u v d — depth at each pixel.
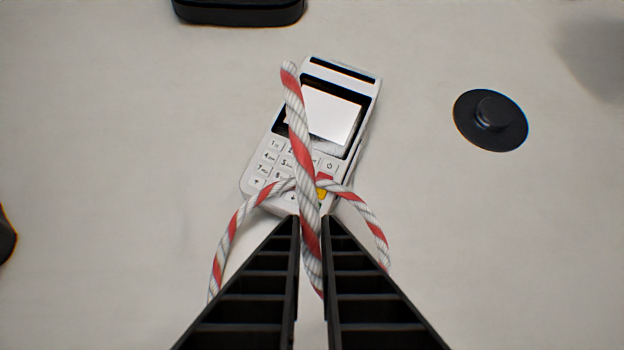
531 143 0.351
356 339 0.091
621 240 0.306
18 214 0.286
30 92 0.346
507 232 0.303
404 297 0.102
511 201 0.318
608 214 0.318
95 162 0.313
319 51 0.396
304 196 0.145
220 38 0.397
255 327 0.091
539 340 0.262
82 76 0.360
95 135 0.327
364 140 0.341
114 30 0.394
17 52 0.371
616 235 0.308
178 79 0.365
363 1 0.444
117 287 0.264
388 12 0.436
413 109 0.363
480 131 0.350
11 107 0.336
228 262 0.278
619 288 0.285
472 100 0.369
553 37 0.433
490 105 0.352
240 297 0.102
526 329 0.266
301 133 0.148
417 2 0.449
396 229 0.299
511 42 0.423
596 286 0.285
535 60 0.411
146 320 0.254
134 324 0.252
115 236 0.282
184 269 0.273
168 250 0.279
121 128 0.332
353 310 0.103
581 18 0.456
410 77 0.385
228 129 0.338
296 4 0.394
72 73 0.361
